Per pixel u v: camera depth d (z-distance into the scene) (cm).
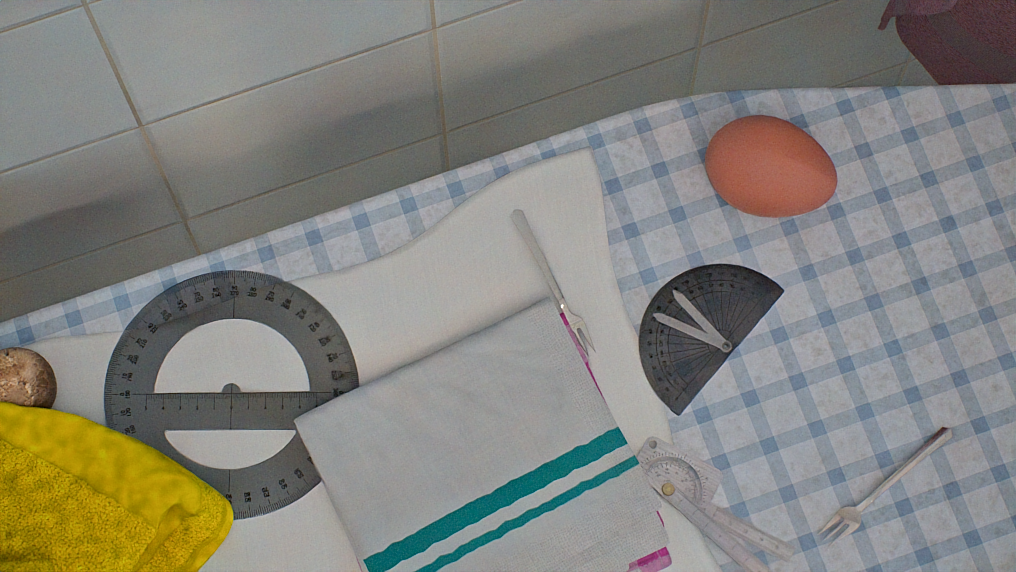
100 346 138.6
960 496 135.5
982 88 142.7
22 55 135.3
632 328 138.5
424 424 136.1
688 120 142.3
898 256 139.7
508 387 136.7
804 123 142.2
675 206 140.8
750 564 134.2
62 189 156.4
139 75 143.5
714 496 135.7
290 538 135.2
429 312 139.0
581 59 167.4
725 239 140.1
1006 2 153.0
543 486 135.0
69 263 170.2
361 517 134.4
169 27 138.6
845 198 140.8
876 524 135.1
